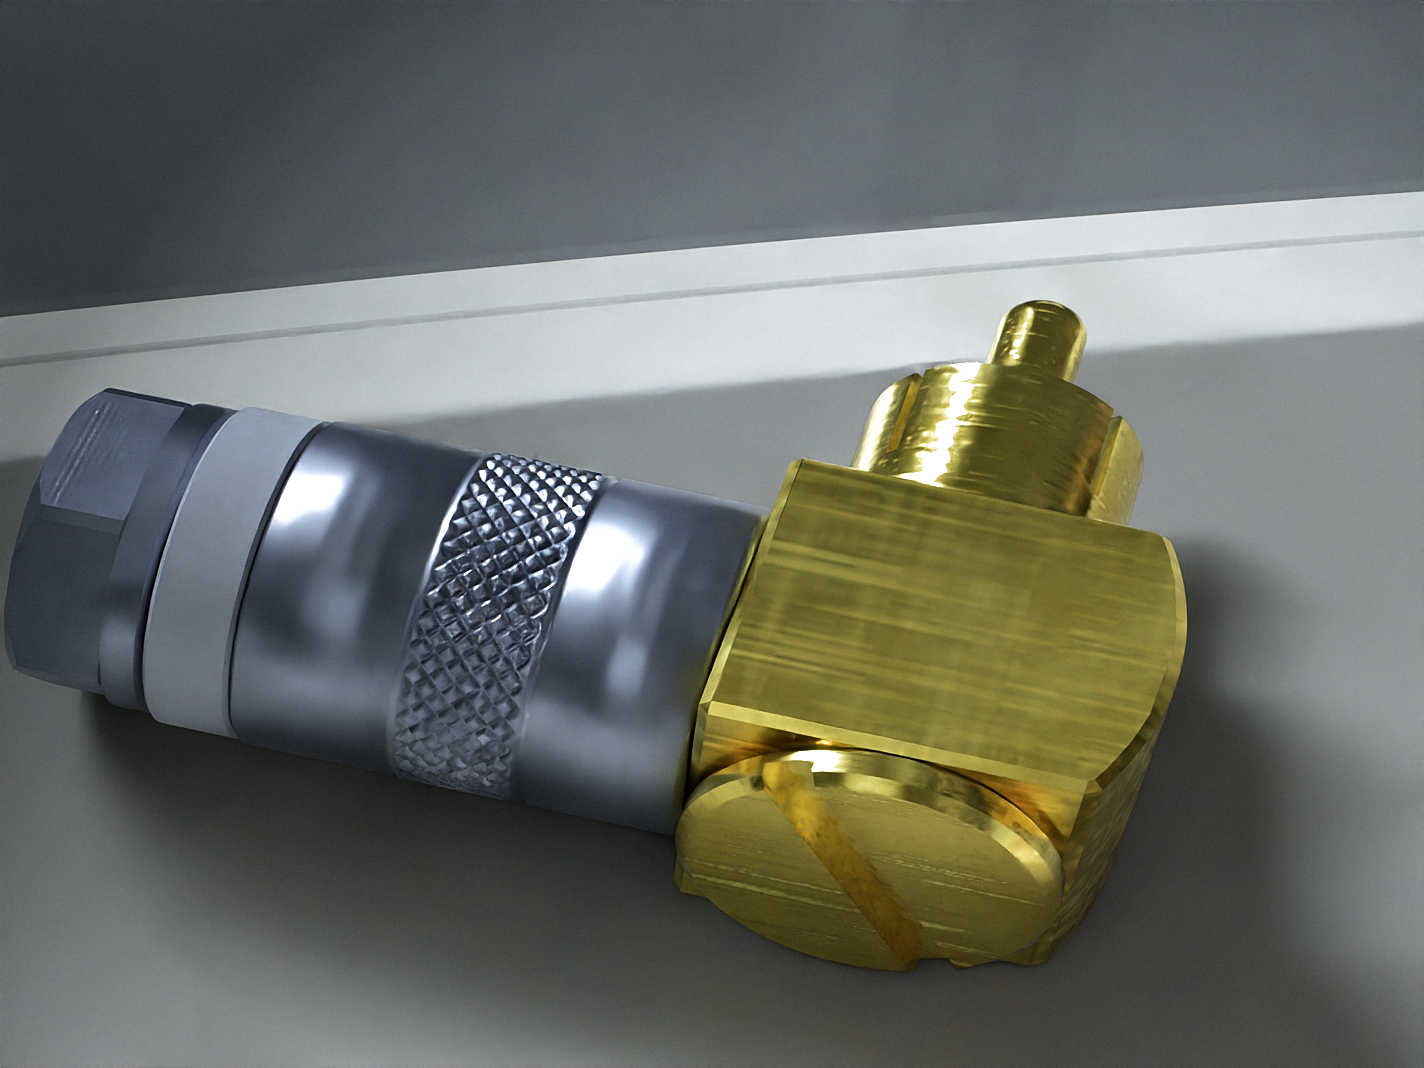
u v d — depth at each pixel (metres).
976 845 0.115
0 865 0.121
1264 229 0.148
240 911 0.121
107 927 0.120
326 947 0.121
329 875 0.123
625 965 0.122
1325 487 0.140
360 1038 0.119
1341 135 0.152
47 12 0.147
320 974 0.120
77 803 0.123
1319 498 0.139
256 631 0.116
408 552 0.116
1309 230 0.148
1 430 0.133
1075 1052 0.122
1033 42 0.153
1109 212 0.147
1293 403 0.142
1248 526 0.138
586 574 0.116
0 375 0.134
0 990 0.118
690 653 0.116
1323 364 0.144
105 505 0.116
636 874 0.124
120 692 0.120
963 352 0.141
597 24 0.151
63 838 0.122
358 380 0.136
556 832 0.125
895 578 0.118
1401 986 0.126
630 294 0.141
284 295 0.139
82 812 0.123
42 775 0.124
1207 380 0.142
